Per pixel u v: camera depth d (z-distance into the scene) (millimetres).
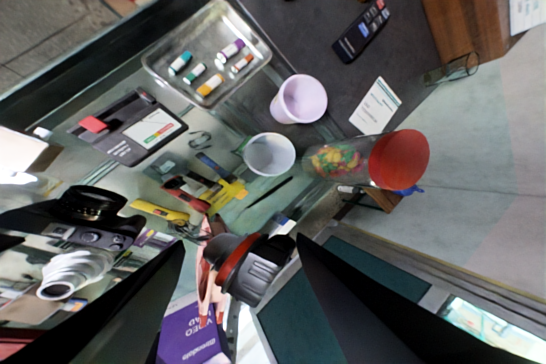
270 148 324
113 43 223
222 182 652
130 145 225
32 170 199
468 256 926
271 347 1219
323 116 371
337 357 973
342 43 312
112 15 830
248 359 1739
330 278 58
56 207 190
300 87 288
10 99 201
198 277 285
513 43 396
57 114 224
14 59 748
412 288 996
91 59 219
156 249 534
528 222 884
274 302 1469
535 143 729
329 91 351
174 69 235
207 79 262
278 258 63
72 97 220
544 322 698
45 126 227
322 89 276
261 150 321
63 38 788
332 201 1682
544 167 792
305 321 1212
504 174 929
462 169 1047
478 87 668
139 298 50
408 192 1199
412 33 401
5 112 202
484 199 1071
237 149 472
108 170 631
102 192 237
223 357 223
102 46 220
